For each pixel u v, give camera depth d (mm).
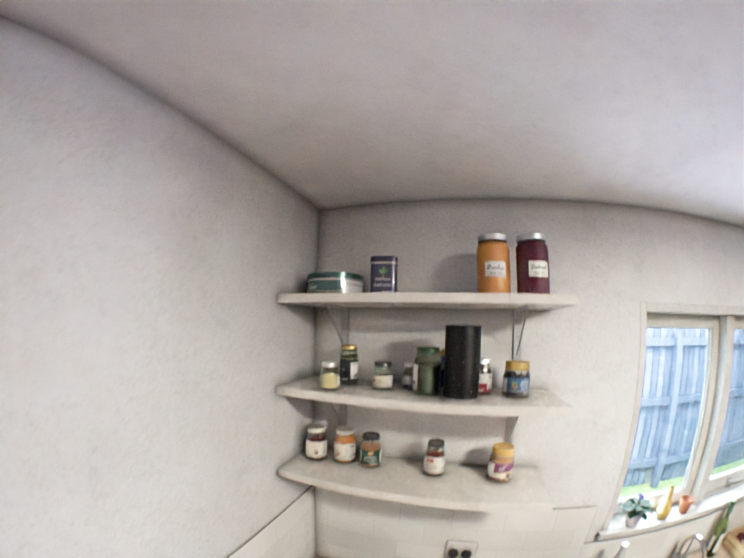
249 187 764
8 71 130
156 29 268
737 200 399
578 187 749
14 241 241
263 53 379
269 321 883
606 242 804
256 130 619
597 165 600
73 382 345
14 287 248
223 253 692
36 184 258
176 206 544
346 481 846
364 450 950
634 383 749
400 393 866
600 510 745
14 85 155
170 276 547
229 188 691
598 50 256
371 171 840
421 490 787
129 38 264
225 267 702
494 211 949
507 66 370
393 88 480
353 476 881
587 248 831
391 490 793
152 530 441
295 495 1002
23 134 209
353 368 977
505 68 376
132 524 401
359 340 1099
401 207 1063
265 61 400
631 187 646
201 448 613
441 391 891
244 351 776
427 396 827
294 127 618
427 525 969
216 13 272
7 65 121
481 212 965
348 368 974
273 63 407
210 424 648
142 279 483
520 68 366
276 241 904
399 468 940
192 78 410
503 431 912
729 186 372
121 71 332
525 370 767
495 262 772
